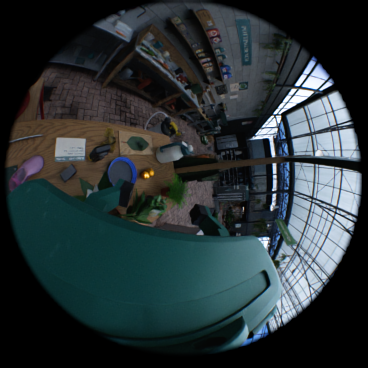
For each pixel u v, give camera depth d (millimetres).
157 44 673
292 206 3845
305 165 2784
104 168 423
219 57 1035
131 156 578
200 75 1746
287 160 504
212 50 874
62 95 426
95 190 225
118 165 493
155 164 769
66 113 574
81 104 726
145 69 1328
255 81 1667
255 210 11754
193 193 3701
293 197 3792
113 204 69
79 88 606
